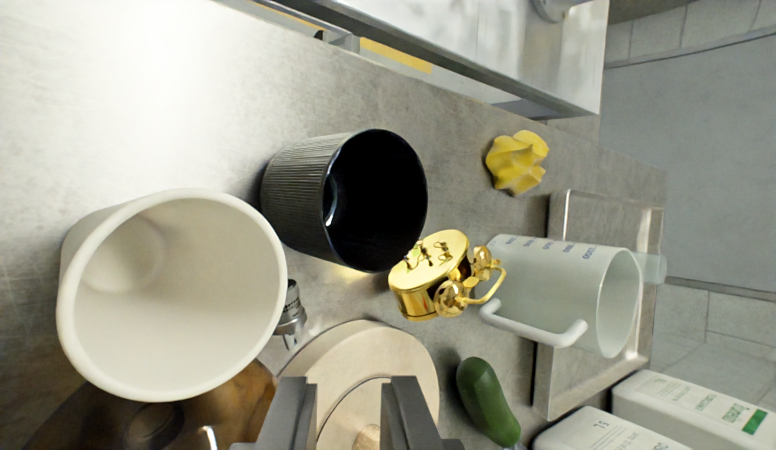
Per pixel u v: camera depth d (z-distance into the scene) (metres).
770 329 1.718
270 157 0.311
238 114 0.293
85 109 0.236
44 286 0.230
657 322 1.963
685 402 0.782
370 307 0.390
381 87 0.378
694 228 1.870
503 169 0.499
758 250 1.733
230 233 0.202
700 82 1.878
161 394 0.158
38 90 0.224
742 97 1.786
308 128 0.331
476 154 0.482
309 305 0.344
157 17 0.256
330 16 0.399
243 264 0.206
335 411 0.333
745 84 1.784
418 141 0.416
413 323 0.431
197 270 0.235
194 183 0.277
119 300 0.235
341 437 0.339
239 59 0.291
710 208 1.834
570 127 2.274
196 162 0.277
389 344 0.371
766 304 1.723
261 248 0.191
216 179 0.286
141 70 0.252
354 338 0.344
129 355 0.176
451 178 0.455
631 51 2.080
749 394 1.344
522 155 0.506
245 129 0.297
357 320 0.377
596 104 0.738
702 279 1.845
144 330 0.206
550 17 0.590
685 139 1.905
